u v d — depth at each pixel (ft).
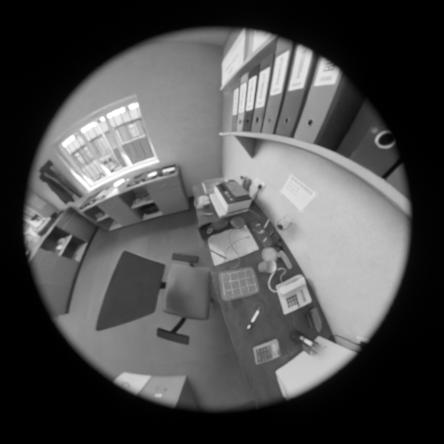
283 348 0.554
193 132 3.221
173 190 4.158
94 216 3.194
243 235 2.082
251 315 1.036
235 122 1.275
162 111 2.042
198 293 1.929
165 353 1.228
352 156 0.201
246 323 0.953
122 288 0.822
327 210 0.880
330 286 0.779
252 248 1.864
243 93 0.724
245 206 2.354
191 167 4.725
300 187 1.268
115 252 3.650
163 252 4.022
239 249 1.859
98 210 3.415
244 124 1.095
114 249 3.760
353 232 0.530
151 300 1.318
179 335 0.895
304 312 0.882
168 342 1.544
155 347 1.304
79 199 2.520
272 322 0.903
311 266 1.224
